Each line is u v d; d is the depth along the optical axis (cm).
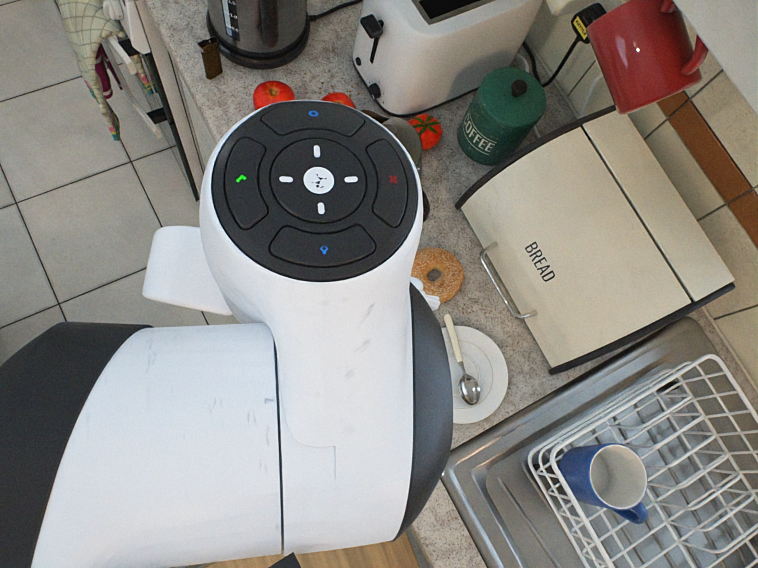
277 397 23.7
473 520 79.9
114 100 190.9
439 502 80.5
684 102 82.5
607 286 78.7
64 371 20.2
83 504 19.0
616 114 83.9
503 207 85.4
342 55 99.1
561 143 82.0
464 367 85.9
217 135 91.4
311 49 98.5
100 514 19.1
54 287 171.1
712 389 84.2
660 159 90.5
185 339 22.4
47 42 193.3
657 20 52.3
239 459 20.0
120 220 179.8
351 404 20.3
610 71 56.0
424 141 92.6
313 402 19.9
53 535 18.7
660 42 52.6
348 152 19.5
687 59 53.1
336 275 18.3
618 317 78.2
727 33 42.7
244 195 18.3
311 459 20.4
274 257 18.1
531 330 88.6
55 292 170.8
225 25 88.3
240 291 21.0
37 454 18.7
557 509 83.1
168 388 20.4
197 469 19.7
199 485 19.8
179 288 37.2
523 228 83.9
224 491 19.9
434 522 79.7
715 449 89.3
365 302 19.2
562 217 81.0
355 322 19.4
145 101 192.5
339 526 21.4
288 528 20.9
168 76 119.3
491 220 87.6
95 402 19.8
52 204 178.0
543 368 88.4
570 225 80.6
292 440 20.4
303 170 19.1
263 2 75.3
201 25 96.6
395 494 21.4
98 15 111.5
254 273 18.4
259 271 18.2
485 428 84.5
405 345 22.0
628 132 83.3
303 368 19.6
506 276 89.0
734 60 43.1
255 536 20.9
